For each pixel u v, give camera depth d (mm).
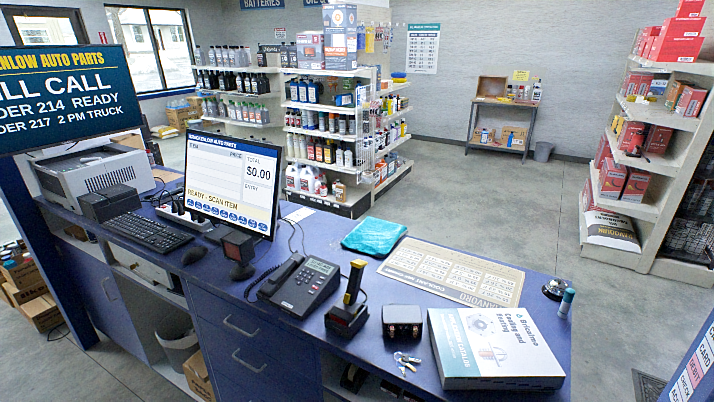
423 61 5705
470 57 5331
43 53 1486
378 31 3807
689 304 2452
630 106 2719
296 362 1048
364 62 3885
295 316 991
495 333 874
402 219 3589
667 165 2440
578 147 5073
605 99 4692
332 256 1279
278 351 1078
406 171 4681
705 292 2565
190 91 7183
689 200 2630
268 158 1176
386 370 844
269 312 1021
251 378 1259
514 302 1054
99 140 1976
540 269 2820
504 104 4905
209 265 1231
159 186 1875
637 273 2771
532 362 796
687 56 2186
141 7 6131
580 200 3694
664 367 1988
